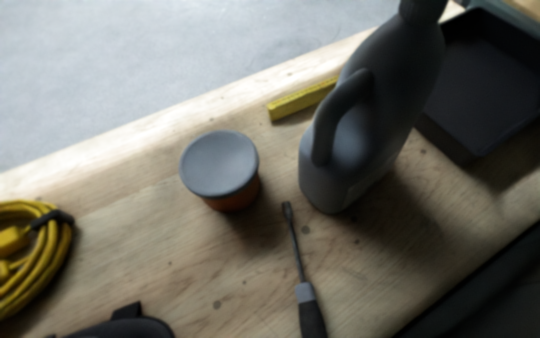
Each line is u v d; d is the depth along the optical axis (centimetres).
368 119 29.7
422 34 25.5
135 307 35.8
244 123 52.5
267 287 38.2
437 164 48.5
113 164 47.7
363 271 39.4
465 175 47.5
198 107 54.4
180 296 37.5
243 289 38.0
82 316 36.1
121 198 44.5
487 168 48.2
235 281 38.5
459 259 40.4
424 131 50.1
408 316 36.6
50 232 38.1
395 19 26.4
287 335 35.4
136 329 31.8
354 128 32.0
